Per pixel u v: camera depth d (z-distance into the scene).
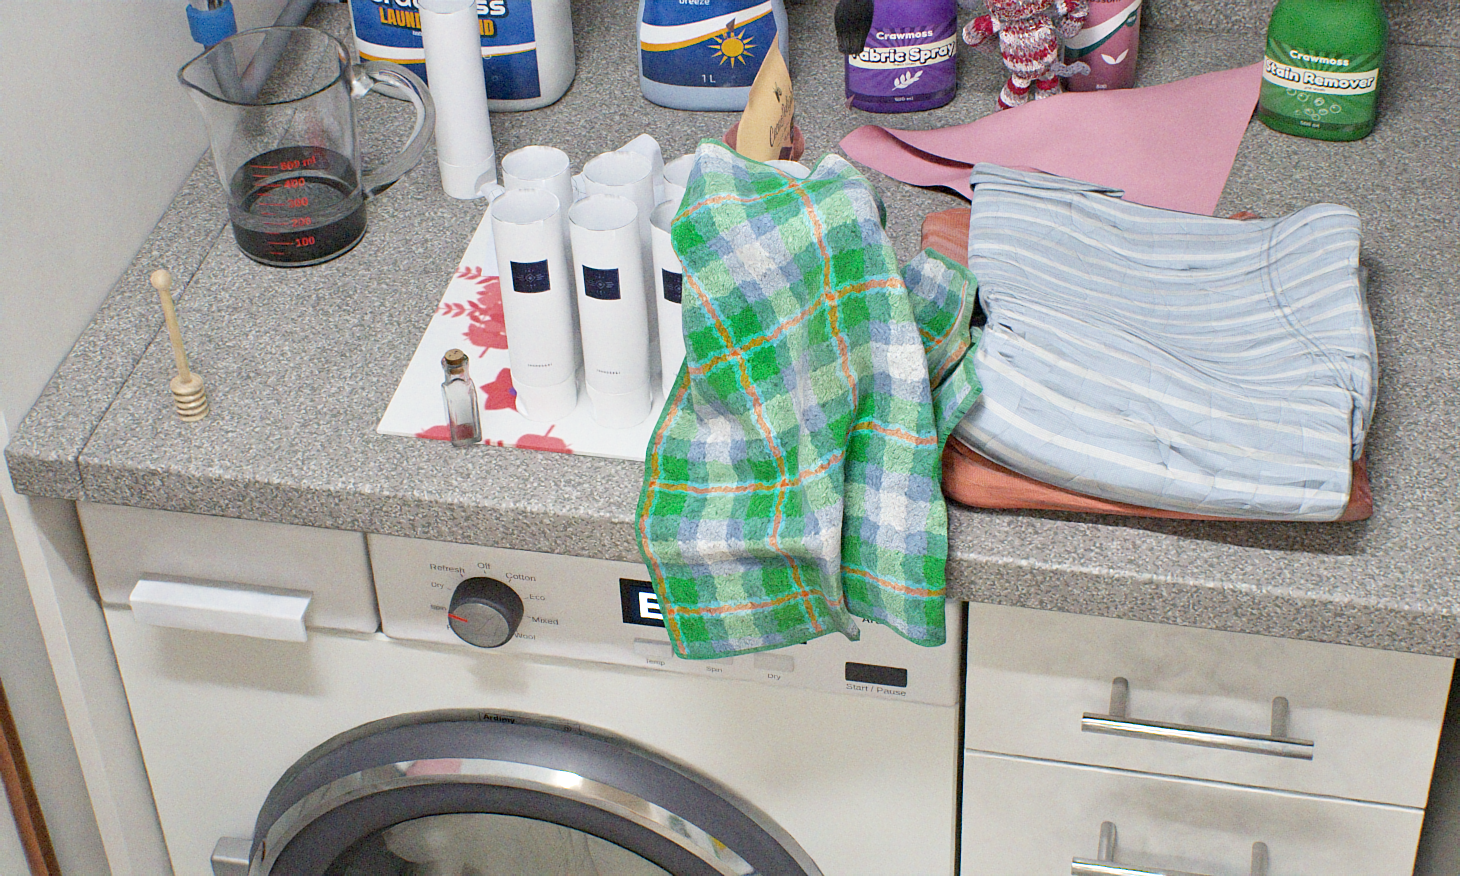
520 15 1.786
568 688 1.666
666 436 1.495
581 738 1.681
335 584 1.640
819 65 1.878
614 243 1.451
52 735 1.964
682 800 1.673
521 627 1.629
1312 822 1.571
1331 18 1.711
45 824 1.958
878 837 1.696
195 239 1.727
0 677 1.857
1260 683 1.506
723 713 1.650
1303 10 1.717
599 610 1.604
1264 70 1.762
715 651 1.505
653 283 1.535
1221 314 1.550
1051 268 1.582
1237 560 1.432
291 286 1.679
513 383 1.542
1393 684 1.484
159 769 1.810
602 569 1.580
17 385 1.569
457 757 1.678
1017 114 1.760
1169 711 1.536
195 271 1.700
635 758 1.679
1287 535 1.447
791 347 1.429
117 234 1.689
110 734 1.762
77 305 1.640
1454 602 1.398
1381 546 1.437
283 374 1.603
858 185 1.395
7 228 1.535
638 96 1.853
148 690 1.756
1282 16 1.729
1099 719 1.497
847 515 1.444
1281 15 1.730
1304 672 1.492
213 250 1.715
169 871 1.895
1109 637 1.507
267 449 1.543
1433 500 1.466
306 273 1.690
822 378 1.397
